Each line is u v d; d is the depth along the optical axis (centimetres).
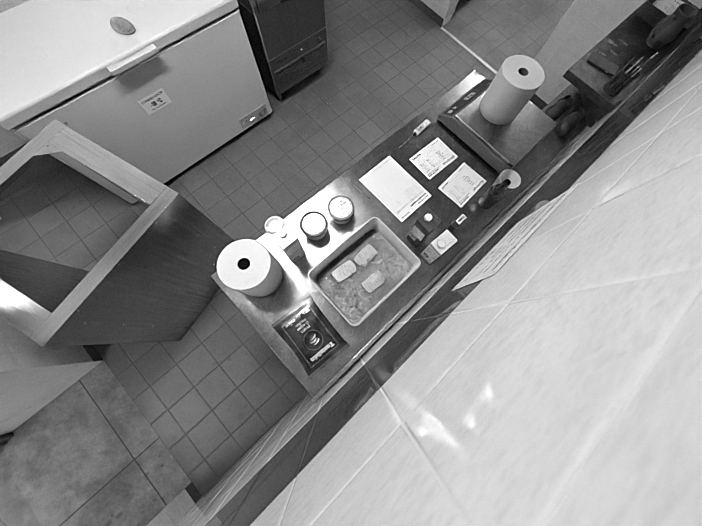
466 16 281.9
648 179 32.0
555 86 236.6
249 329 190.4
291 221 122.6
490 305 39.4
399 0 281.1
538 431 15.4
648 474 10.3
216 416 175.7
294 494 38.5
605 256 25.4
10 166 117.4
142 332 146.2
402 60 261.2
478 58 268.2
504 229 89.8
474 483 15.9
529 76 114.1
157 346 183.7
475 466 16.9
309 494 34.2
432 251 110.4
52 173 209.2
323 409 78.0
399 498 20.1
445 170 134.7
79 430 168.6
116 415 172.0
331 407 71.0
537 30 283.8
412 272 109.0
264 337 109.4
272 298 113.5
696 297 14.7
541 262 37.3
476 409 21.6
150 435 170.5
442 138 139.4
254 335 189.6
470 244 121.3
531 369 20.3
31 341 148.4
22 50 132.6
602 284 22.3
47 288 121.0
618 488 10.7
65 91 131.3
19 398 148.7
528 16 288.1
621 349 15.6
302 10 189.8
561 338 20.6
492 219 128.9
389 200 128.2
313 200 125.9
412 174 132.9
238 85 191.5
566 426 14.3
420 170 133.7
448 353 36.5
